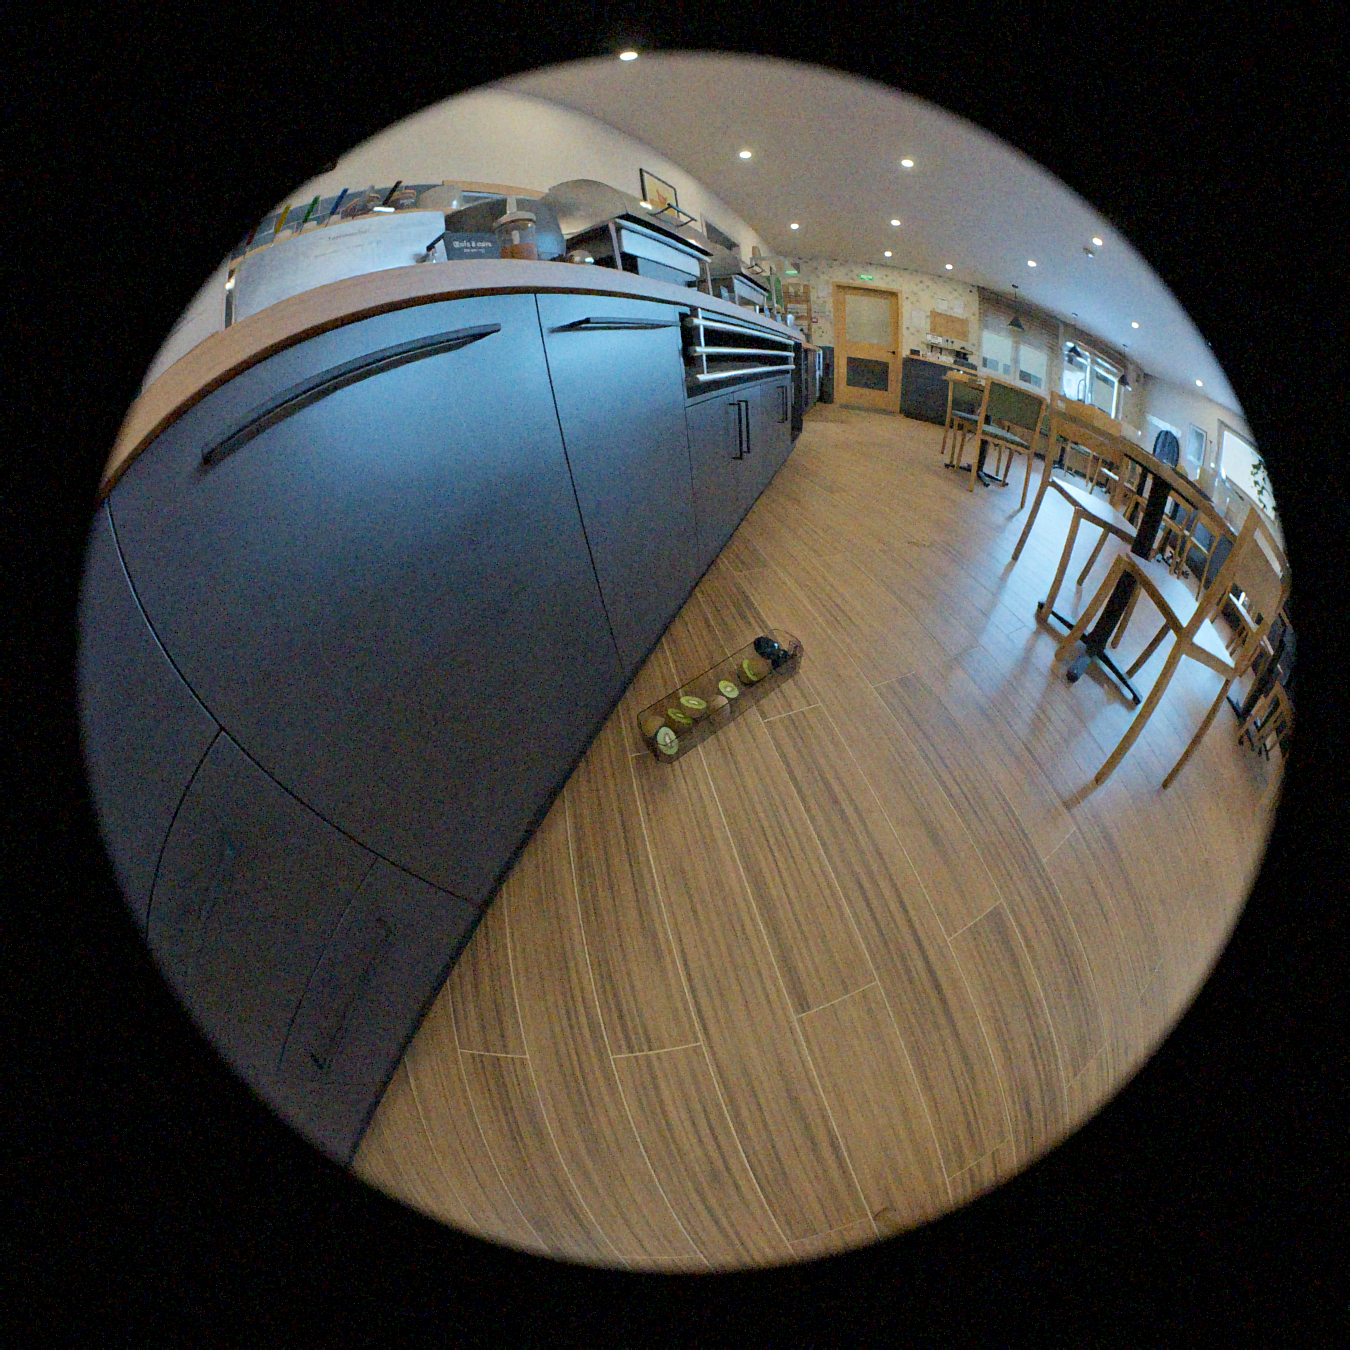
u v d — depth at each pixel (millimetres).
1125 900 304
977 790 641
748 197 1495
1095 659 821
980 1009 320
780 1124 257
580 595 622
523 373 368
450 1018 394
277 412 129
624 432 607
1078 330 1642
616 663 785
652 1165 200
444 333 221
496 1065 338
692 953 517
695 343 711
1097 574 1197
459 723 432
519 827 577
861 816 659
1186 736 464
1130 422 1991
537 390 400
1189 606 324
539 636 550
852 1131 213
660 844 669
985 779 654
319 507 208
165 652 80
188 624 103
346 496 231
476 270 212
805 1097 293
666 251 654
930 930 469
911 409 4017
